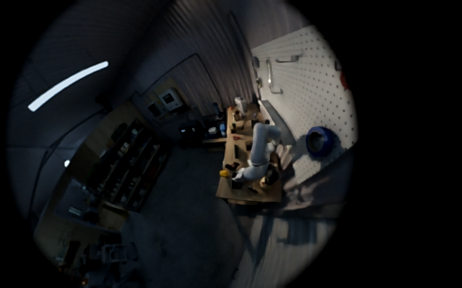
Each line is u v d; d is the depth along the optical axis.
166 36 0.708
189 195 1.641
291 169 0.241
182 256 0.664
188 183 1.877
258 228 0.388
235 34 0.394
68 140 1.908
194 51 0.847
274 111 0.388
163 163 2.770
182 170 2.256
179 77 1.349
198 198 1.487
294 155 0.203
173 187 2.012
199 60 0.961
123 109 2.202
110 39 0.465
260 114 0.855
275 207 0.314
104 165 1.710
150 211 1.759
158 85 1.659
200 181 1.749
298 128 0.164
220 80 1.104
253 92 0.934
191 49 0.836
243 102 0.977
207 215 1.136
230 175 0.690
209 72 1.069
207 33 0.536
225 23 0.331
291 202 0.163
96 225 1.142
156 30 0.619
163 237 1.089
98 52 0.542
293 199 0.152
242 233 0.594
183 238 0.956
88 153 1.382
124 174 1.960
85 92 1.129
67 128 1.403
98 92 1.595
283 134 0.272
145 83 1.691
